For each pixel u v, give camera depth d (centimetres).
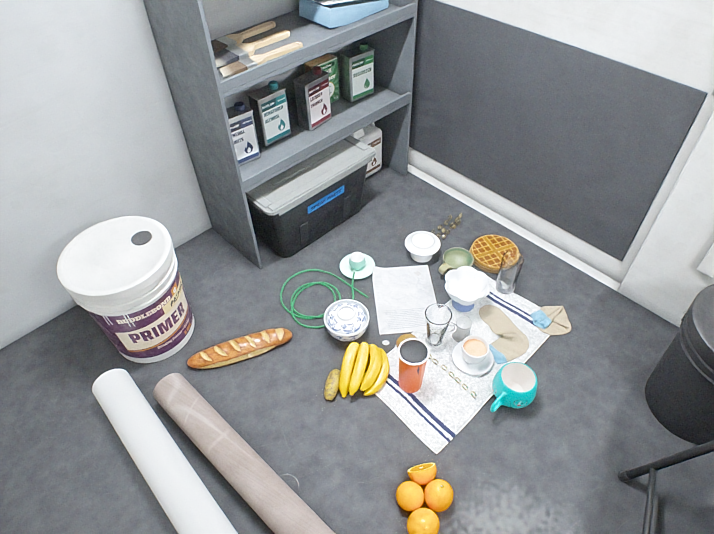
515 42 161.1
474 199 213.9
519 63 164.1
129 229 149.5
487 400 149.2
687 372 127.4
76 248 144.5
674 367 132.6
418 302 175.6
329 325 160.9
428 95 200.8
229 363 159.4
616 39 138.6
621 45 138.4
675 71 131.9
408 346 141.7
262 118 168.5
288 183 176.7
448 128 202.5
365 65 189.0
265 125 170.9
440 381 154.1
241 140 163.3
